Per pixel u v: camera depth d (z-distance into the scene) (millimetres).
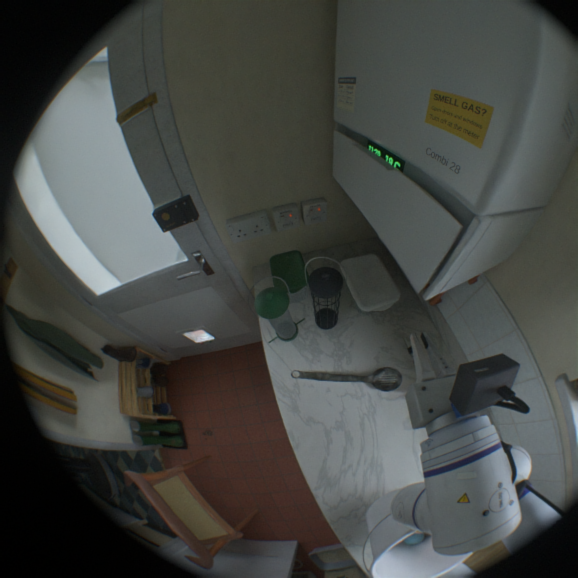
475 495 52
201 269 619
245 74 260
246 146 416
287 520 512
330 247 855
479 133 100
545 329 235
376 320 650
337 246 860
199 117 297
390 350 583
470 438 111
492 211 133
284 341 594
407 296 711
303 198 620
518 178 107
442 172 158
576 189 123
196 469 667
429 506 75
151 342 932
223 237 614
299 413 455
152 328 827
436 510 62
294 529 450
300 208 648
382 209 293
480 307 429
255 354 1378
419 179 230
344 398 489
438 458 114
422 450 144
